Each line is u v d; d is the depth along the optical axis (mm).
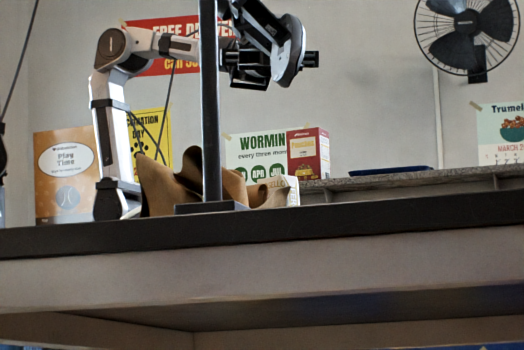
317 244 1204
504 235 1159
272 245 1216
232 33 5676
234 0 1813
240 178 1500
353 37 5527
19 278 1280
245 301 1876
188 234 1229
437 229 1177
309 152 3114
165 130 5689
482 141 5304
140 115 5733
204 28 1292
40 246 1268
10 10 5795
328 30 5562
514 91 5304
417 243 1179
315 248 1204
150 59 2281
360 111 5467
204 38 1290
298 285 1203
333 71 5527
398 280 1179
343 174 5444
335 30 5553
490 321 2402
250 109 5601
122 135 2245
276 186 1617
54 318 1943
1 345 4314
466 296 1934
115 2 5856
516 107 5288
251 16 1810
